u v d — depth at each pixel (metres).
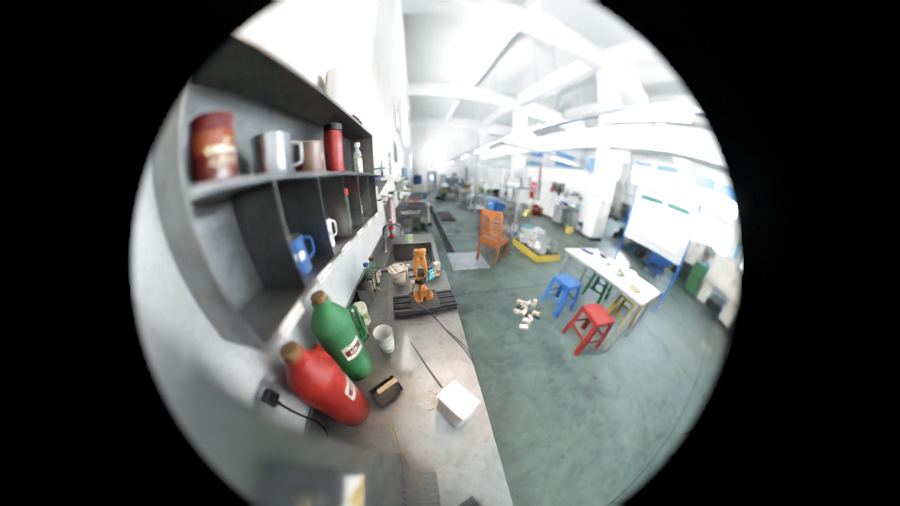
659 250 1.418
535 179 7.656
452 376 0.540
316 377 0.244
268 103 0.185
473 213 6.804
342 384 0.300
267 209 0.202
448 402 0.342
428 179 14.509
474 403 0.336
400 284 1.048
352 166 0.810
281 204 0.328
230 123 0.083
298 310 0.245
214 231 0.144
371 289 0.824
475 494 0.185
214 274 0.093
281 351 0.218
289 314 0.219
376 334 0.605
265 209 0.201
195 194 0.059
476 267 2.927
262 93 0.142
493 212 2.608
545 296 1.976
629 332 1.223
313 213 0.358
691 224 0.756
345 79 0.363
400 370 0.559
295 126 0.314
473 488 0.202
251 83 0.097
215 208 0.140
